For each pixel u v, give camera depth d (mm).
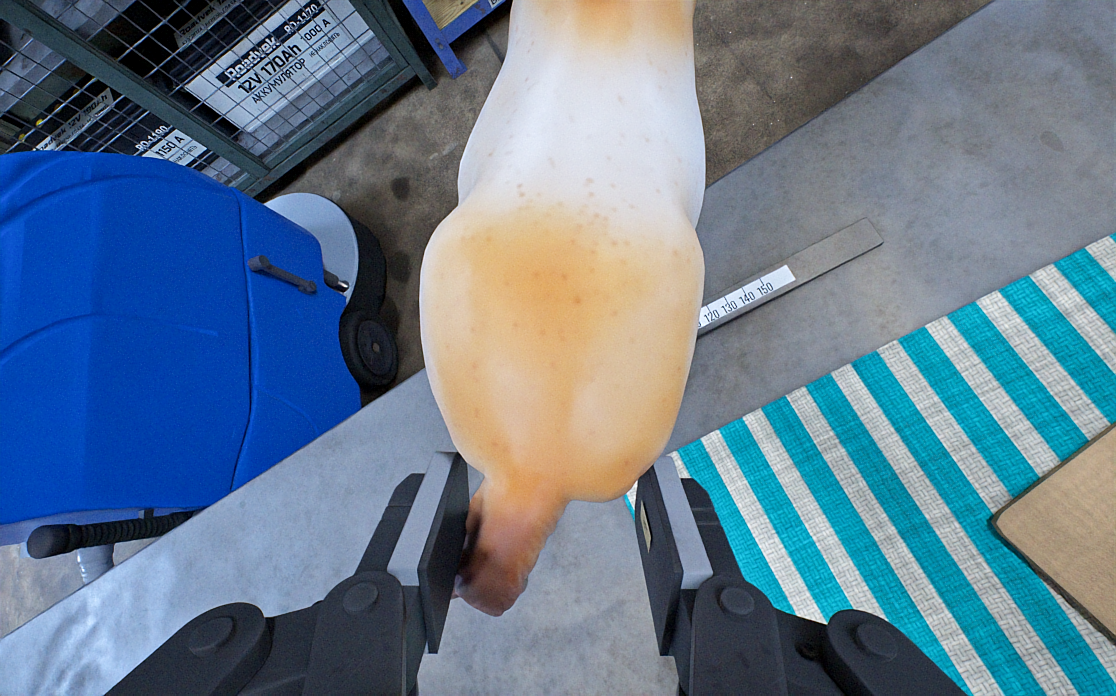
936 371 224
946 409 220
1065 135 228
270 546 307
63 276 626
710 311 252
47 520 626
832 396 233
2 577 1570
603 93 79
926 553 213
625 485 88
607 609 246
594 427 78
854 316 239
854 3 1144
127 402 659
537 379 75
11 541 784
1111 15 231
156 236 746
